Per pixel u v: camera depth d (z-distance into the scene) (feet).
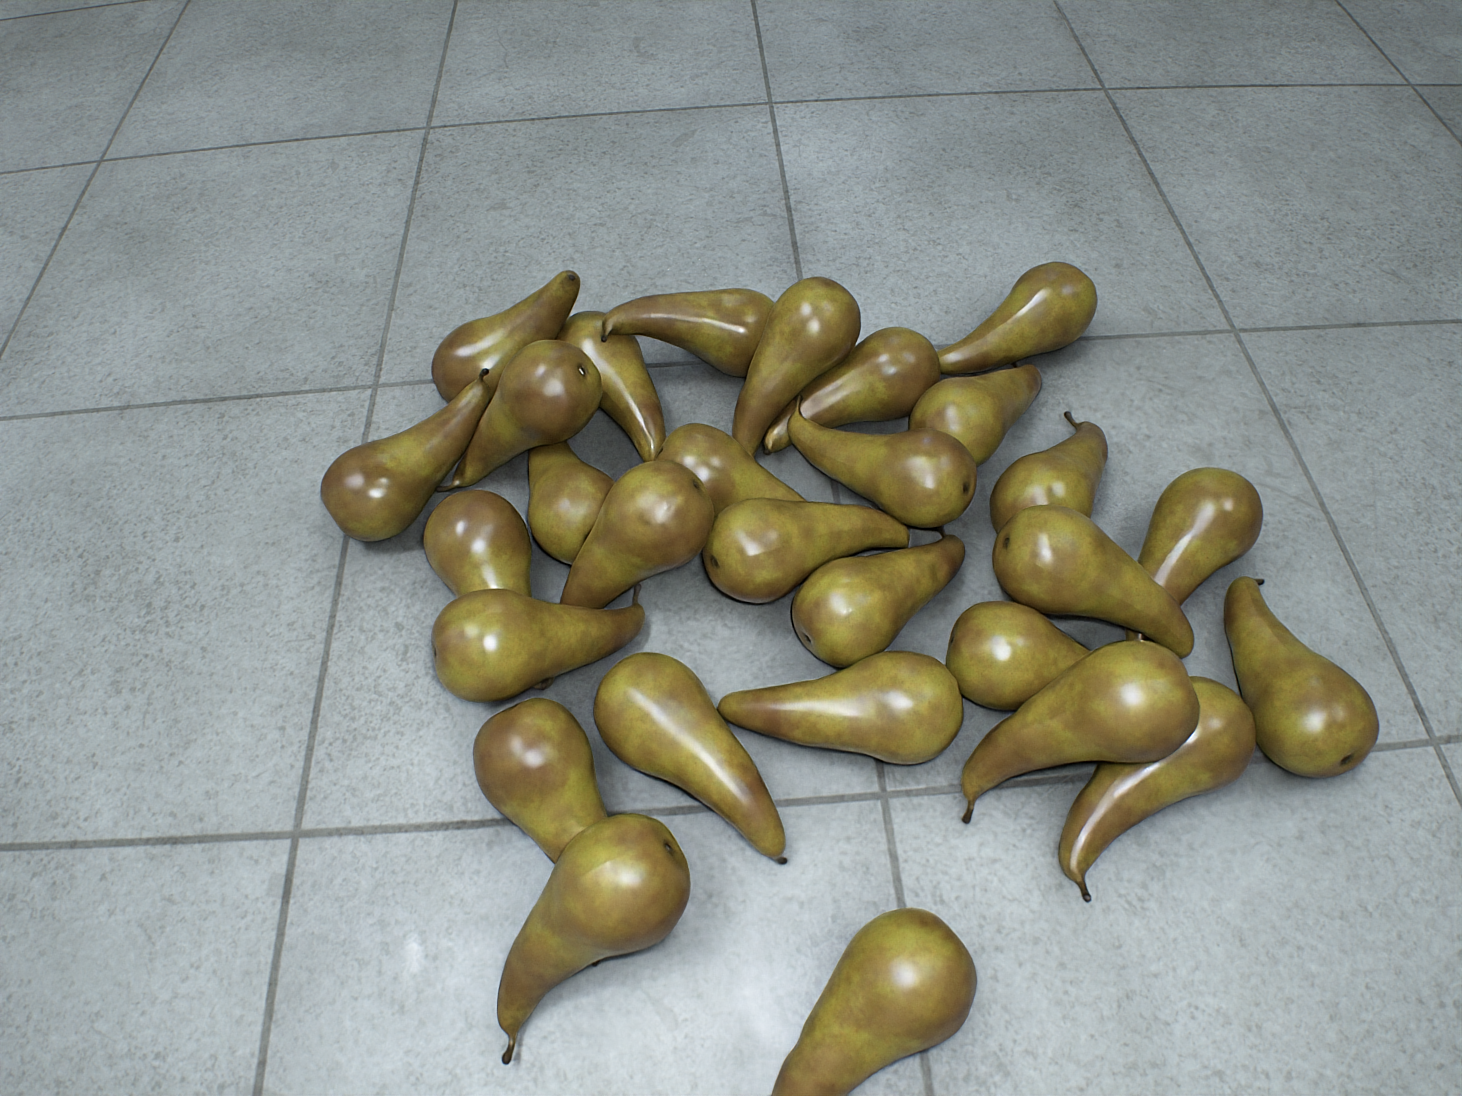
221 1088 1.337
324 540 1.875
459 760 1.616
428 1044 1.370
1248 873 1.472
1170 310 2.174
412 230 2.402
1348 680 1.448
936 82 2.718
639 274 2.281
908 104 2.656
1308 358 2.083
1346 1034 1.335
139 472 1.987
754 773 1.459
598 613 1.620
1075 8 2.952
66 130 2.745
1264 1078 1.309
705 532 1.569
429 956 1.439
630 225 2.385
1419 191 2.417
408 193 2.489
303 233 2.413
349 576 1.827
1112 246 2.302
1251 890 1.457
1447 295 2.193
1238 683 1.654
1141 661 1.335
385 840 1.541
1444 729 1.592
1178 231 2.331
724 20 2.941
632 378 1.886
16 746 1.643
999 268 2.264
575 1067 1.350
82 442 2.040
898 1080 1.330
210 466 1.990
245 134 2.680
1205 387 2.040
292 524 1.899
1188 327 2.143
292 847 1.537
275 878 1.509
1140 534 1.834
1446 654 1.671
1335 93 2.676
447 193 2.483
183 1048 1.367
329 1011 1.396
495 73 2.807
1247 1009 1.362
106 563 1.859
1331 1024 1.344
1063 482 1.662
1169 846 1.501
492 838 1.540
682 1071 1.344
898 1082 1.328
